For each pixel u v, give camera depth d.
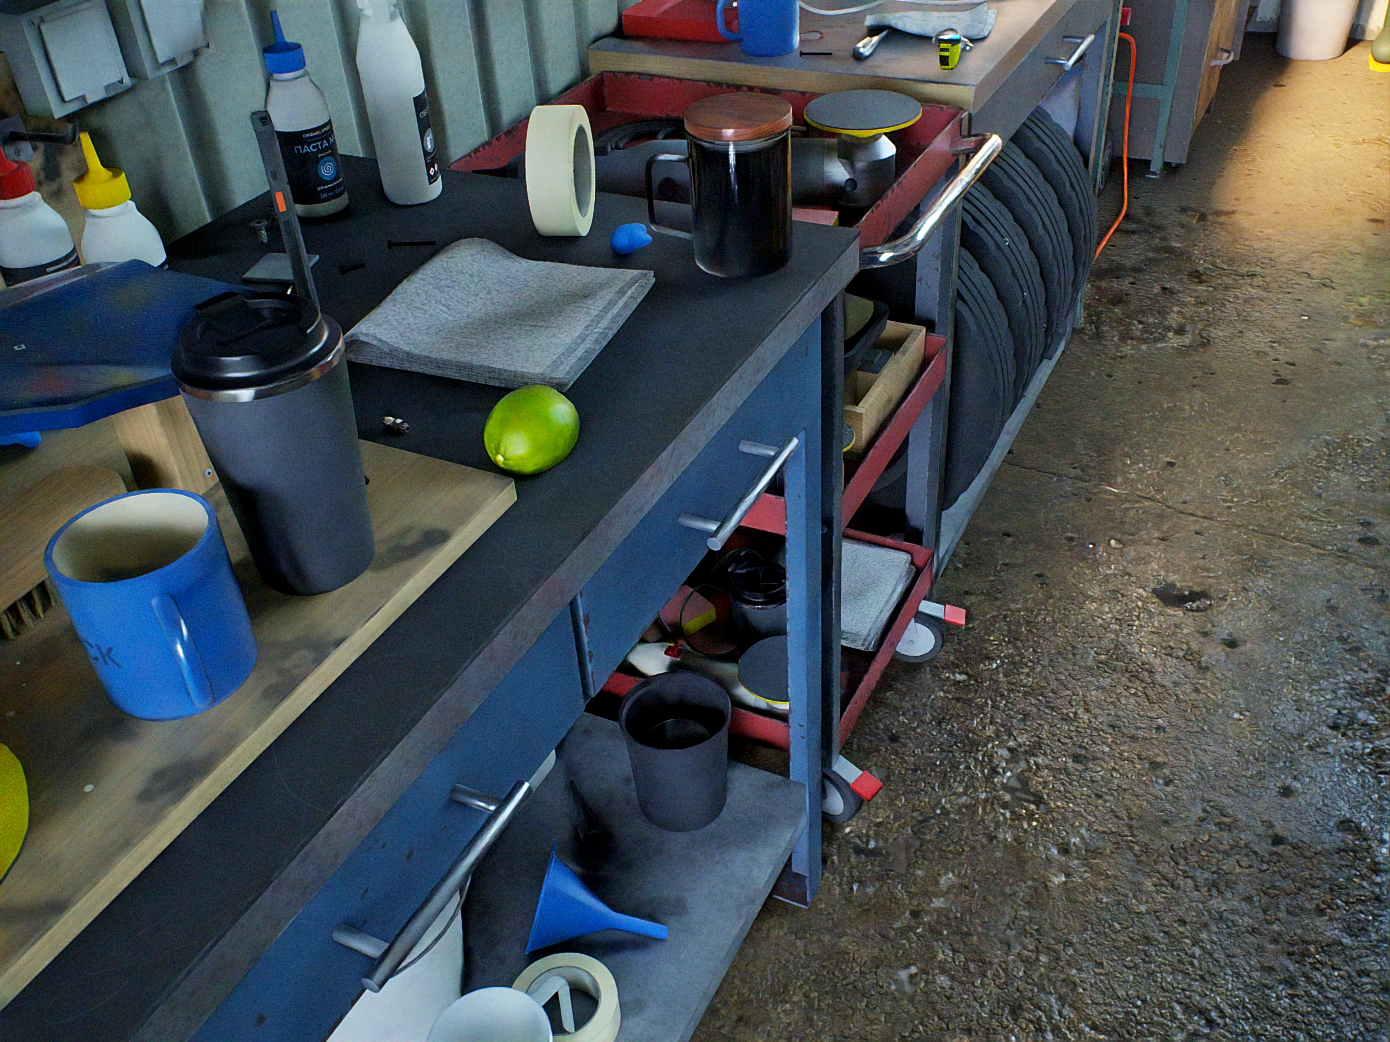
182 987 0.576
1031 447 2.470
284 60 1.172
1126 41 3.393
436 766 0.765
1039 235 2.140
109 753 0.654
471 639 0.742
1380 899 1.620
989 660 2.005
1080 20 2.115
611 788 1.600
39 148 1.062
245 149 1.284
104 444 0.894
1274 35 4.367
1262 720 1.872
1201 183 3.416
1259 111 3.811
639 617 0.974
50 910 0.577
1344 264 3.000
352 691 0.712
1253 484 2.335
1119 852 1.700
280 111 1.190
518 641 0.776
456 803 0.795
